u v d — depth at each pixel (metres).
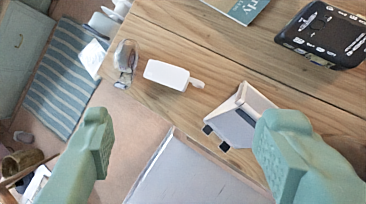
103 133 0.094
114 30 0.516
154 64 0.216
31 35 1.294
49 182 0.067
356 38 0.216
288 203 0.066
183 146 0.382
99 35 0.491
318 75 0.247
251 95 0.268
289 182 0.063
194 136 0.308
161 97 0.331
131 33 0.356
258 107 0.265
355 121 0.234
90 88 1.274
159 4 0.334
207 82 0.300
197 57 0.307
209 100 0.299
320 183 0.055
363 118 0.232
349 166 0.061
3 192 0.943
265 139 0.081
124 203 0.782
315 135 0.077
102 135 0.092
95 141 0.087
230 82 0.287
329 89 0.243
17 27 1.179
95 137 0.090
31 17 1.216
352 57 0.217
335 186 0.054
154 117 1.101
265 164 0.081
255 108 0.267
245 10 0.276
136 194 0.423
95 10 1.276
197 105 0.306
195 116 0.307
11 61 1.287
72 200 0.059
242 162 0.280
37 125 1.491
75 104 1.326
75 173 0.070
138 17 0.351
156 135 1.094
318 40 0.229
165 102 0.328
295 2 0.258
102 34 0.493
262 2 0.268
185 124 0.314
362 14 0.232
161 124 1.083
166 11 0.329
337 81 0.240
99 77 1.243
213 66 0.297
